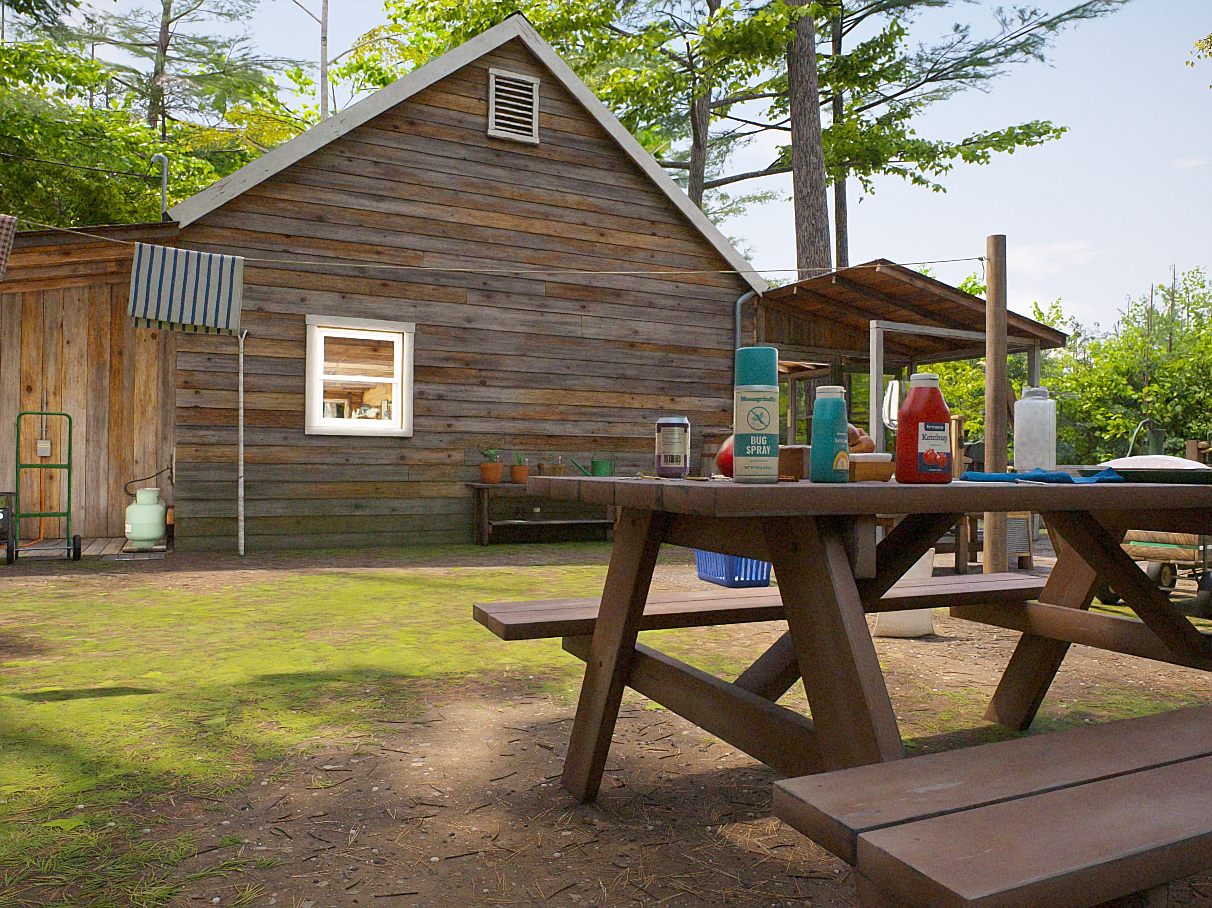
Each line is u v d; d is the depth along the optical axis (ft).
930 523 5.294
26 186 52.817
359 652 11.235
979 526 36.868
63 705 8.577
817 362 32.868
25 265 24.101
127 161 54.525
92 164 53.977
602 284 29.075
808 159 44.430
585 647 6.622
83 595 15.541
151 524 23.310
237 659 10.722
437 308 26.526
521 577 18.951
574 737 6.467
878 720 3.469
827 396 4.381
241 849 5.465
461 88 26.869
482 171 27.178
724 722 4.746
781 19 41.045
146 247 11.154
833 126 52.044
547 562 21.821
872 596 5.084
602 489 4.444
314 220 24.887
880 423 26.693
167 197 54.781
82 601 14.896
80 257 23.380
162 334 27.915
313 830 5.786
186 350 23.344
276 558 21.985
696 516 5.066
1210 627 13.499
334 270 25.126
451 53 26.239
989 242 15.194
